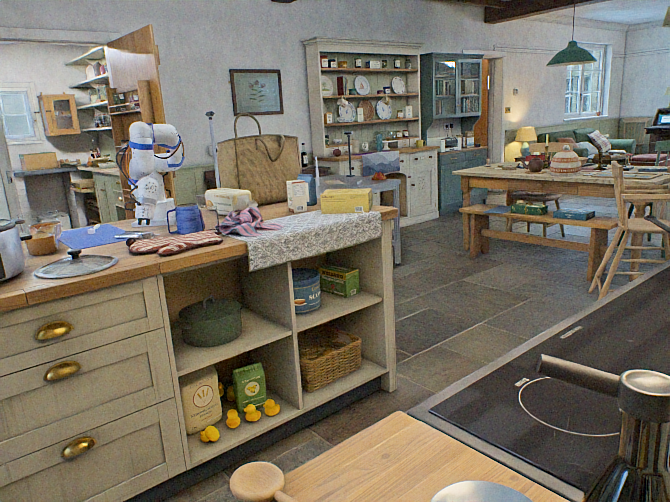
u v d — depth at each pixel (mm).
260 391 2168
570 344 894
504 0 6842
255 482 596
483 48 7302
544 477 586
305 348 2550
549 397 737
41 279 1516
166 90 4571
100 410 1615
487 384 782
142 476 1742
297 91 5443
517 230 5577
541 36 8179
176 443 1804
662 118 9353
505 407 719
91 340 1563
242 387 2126
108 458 1665
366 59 5910
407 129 6521
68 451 1557
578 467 593
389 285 2375
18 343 1445
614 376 556
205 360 1850
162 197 2271
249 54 5024
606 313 1013
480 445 648
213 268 2250
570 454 615
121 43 3964
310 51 5327
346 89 5568
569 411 701
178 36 4561
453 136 7121
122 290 1598
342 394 2380
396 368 2739
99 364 1590
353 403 2433
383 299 2370
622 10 8201
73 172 6555
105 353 1596
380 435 682
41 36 3892
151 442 1752
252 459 2076
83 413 1583
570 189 4003
